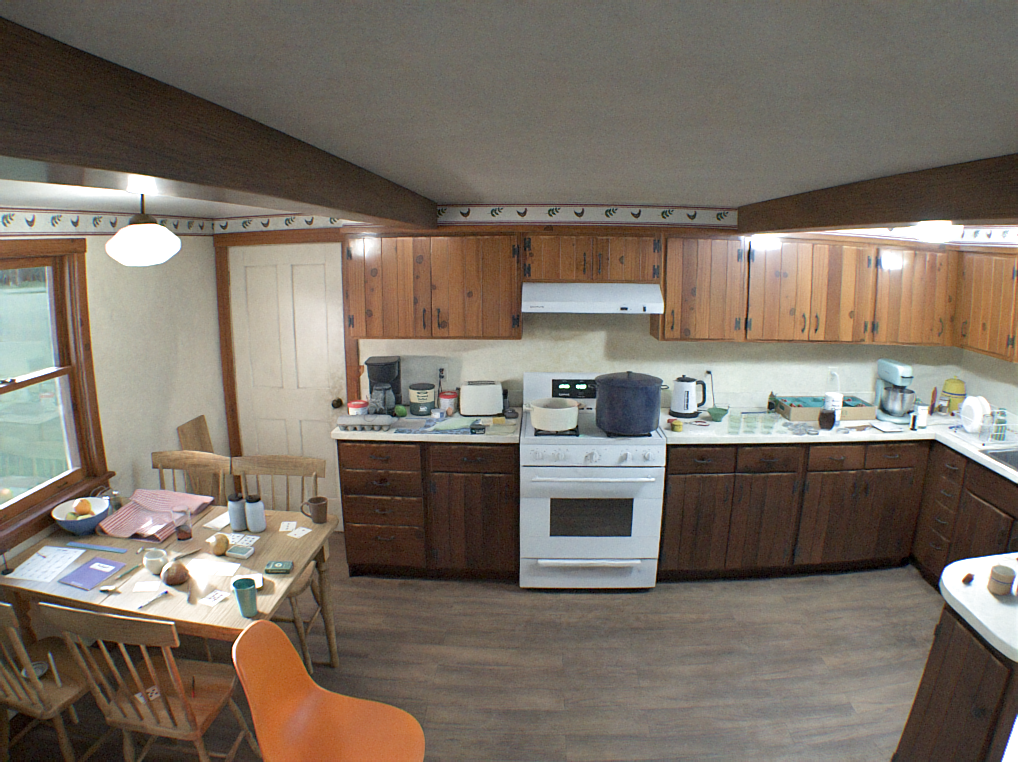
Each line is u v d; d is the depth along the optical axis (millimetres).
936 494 3129
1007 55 583
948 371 3689
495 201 3292
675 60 801
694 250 3327
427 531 3402
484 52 791
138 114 746
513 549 3378
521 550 3291
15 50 503
